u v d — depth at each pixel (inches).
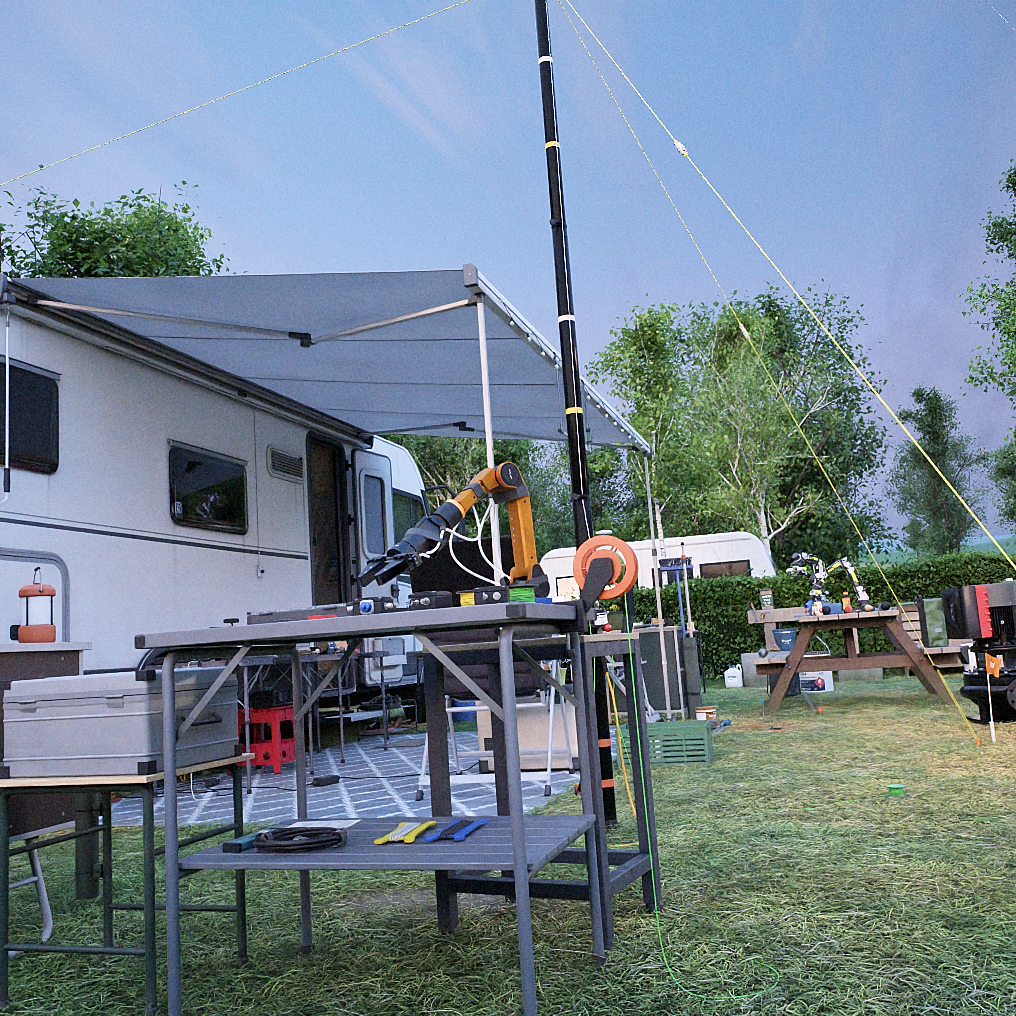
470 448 1529.71
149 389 224.58
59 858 137.03
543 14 145.06
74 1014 69.41
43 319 191.71
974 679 227.26
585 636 82.61
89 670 196.07
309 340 195.26
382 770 218.06
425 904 98.55
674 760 189.78
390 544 326.18
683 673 300.84
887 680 421.07
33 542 186.33
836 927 81.70
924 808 129.37
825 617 286.51
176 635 68.97
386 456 332.02
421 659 180.62
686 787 161.09
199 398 242.83
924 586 463.69
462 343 196.81
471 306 171.44
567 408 136.76
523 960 59.59
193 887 113.06
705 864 103.16
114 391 213.06
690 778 169.76
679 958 76.53
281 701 232.26
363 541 312.09
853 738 213.69
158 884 115.53
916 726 229.43
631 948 79.65
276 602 266.40
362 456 318.79
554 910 91.03
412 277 158.74
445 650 88.58
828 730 231.54
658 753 190.81
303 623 65.82
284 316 187.29
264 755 240.16
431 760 88.18
